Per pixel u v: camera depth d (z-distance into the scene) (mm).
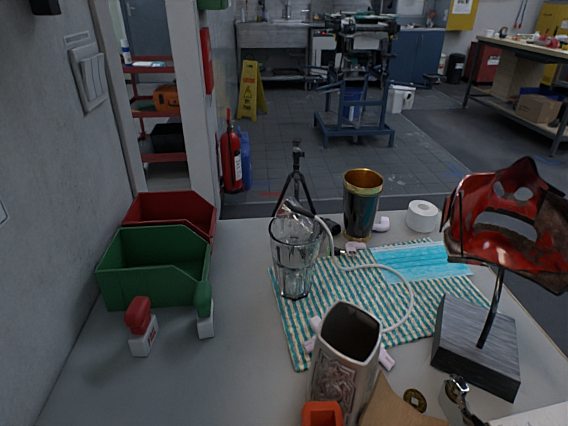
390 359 460
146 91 5417
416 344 492
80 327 512
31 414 399
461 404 380
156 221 603
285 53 5879
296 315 527
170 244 609
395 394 416
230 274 608
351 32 3098
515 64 4301
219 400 421
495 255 456
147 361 463
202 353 475
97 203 581
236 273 610
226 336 499
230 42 4113
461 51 6219
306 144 3634
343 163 3245
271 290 577
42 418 400
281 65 5962
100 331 503
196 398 422
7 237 371
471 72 4633
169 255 619
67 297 481
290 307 540
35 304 413
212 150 2092
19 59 401
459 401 383
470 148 3607
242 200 2645
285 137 3799
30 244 408
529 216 421
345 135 3482
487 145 3686
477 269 628
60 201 473
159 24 5482
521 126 4237
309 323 507
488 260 455
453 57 6008
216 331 506
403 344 492
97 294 569
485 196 433
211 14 2305
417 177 3019
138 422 398
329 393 373
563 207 388
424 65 5602
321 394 383
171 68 2505
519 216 429
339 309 406
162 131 3086
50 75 461
